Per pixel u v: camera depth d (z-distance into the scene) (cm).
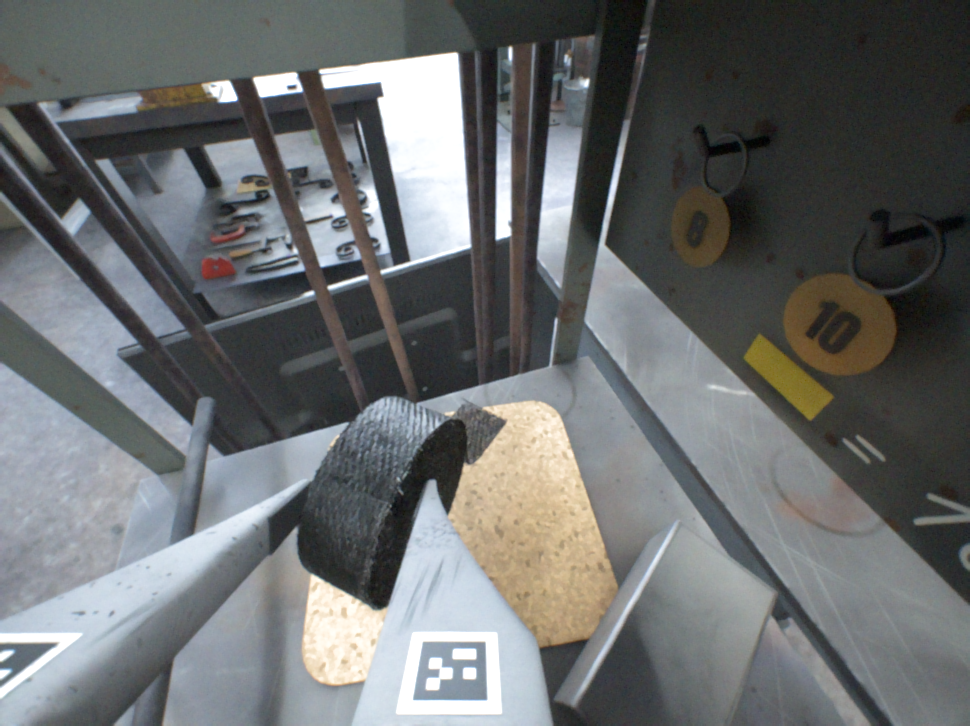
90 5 16.0
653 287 26.9
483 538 29.1
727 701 19.3
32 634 8.6
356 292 93.9
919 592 25.3
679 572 22.6
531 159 28.5
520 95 28.7
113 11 16.3
